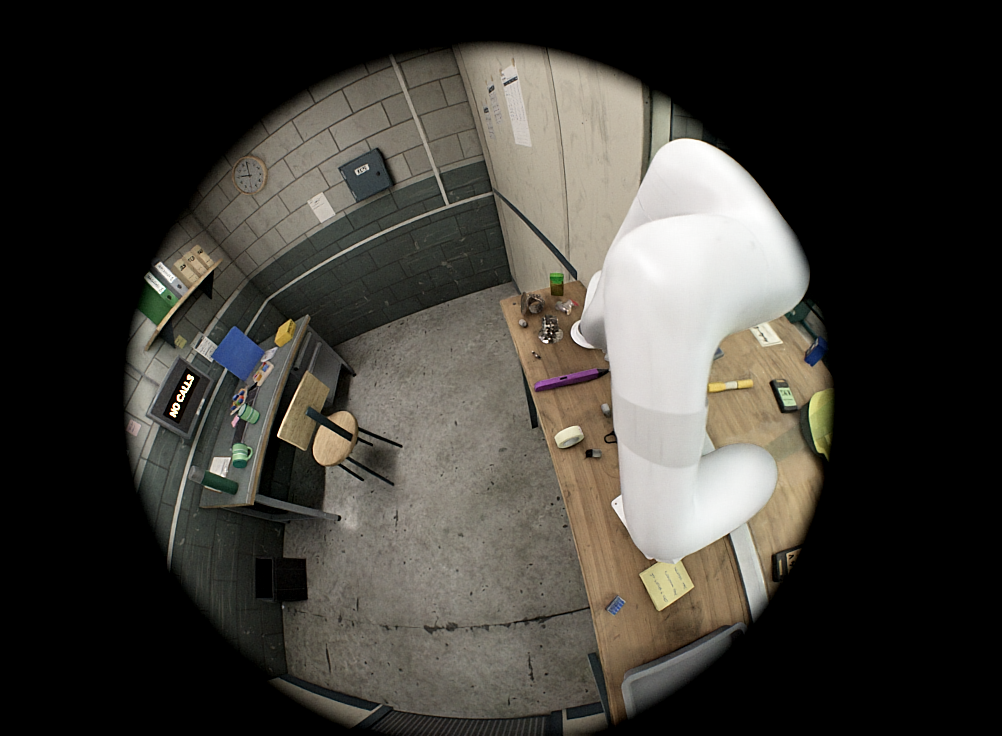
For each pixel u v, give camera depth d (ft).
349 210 4.907
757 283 0.256
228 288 4.716
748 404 1.292
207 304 4.057
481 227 5.986
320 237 5.256
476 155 4.379
